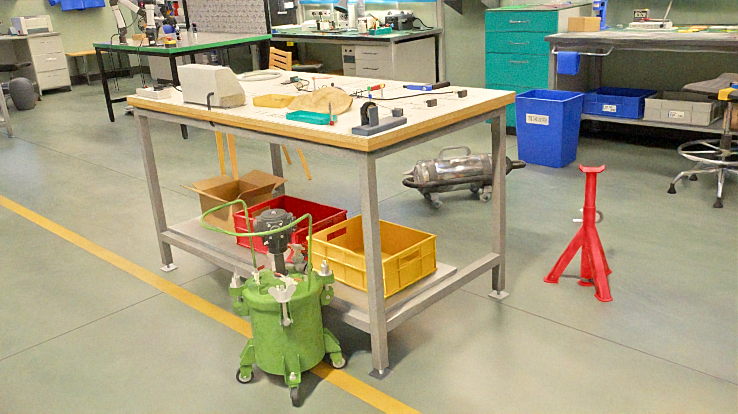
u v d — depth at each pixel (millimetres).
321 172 4620
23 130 6610
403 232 2593
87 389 2344
